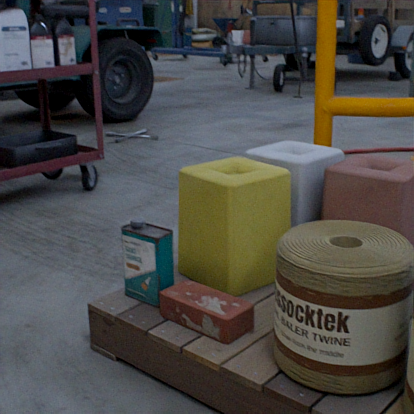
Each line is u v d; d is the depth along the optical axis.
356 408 1.010
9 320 1.559
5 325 1.534
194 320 1.251
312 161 1.539
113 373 1.329
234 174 1.482
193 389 1.210
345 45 6.347
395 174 1.395
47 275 1.823
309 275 0.994
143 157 3.264
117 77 4.224
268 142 3.600
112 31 4.448
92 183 2.694
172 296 1.288
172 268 1.371
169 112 4.674
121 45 4.087
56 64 2.464
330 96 2.532
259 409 1.099
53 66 2.418
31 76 2.292
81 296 1.688
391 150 3.339
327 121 2.560
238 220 1.356
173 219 2.300
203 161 3.166
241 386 1.115
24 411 1.202
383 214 1.390
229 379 1.132
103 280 1.787
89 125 4.184
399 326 1.025
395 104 2.472
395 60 6.622
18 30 2.243
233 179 1.364
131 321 1.303
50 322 1.548
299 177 1.525
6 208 2.445
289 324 1.056
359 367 1.016
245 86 6.191
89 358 1.387
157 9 11.366
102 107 4.085
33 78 2.299
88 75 3.988
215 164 1.496
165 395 1.251
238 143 3.580
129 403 1.226
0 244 2.068
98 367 1.351
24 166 2.349
